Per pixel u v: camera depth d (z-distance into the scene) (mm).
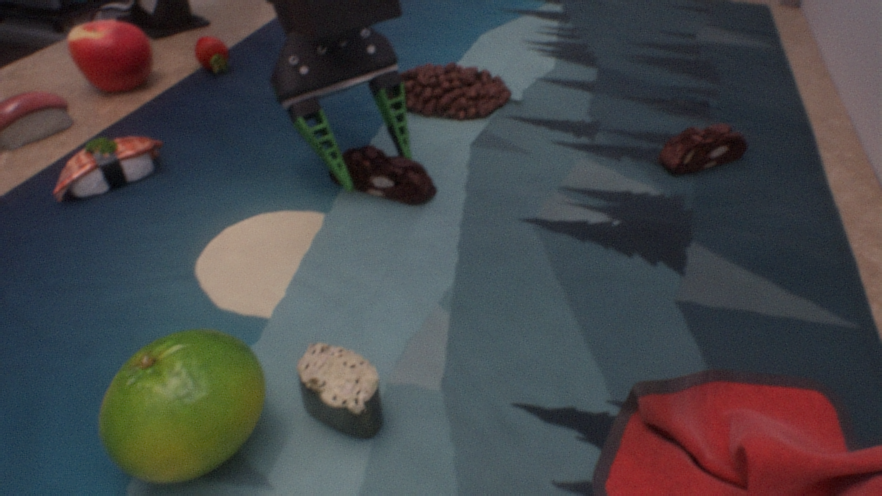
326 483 321
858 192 553
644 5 944
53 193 517
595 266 462
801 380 372
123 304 418
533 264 462
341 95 676
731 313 427
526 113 654
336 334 402
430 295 433
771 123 651
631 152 596
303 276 445
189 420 282
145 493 315
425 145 596
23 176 537
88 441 337
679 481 313
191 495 314
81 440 337
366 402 326
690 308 430
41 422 345
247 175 546
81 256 456
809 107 685
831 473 295
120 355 384
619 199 533
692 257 474
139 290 429
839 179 569
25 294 423
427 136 610
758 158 593
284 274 446
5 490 314
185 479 297
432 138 607
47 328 400
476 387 372
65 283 433
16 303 417
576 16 897
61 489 315
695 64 769
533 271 456
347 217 502
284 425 348
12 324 402
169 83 689
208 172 548
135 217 494
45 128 582
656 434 340
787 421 356
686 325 417
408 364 384
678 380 335
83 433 341
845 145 619
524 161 578
